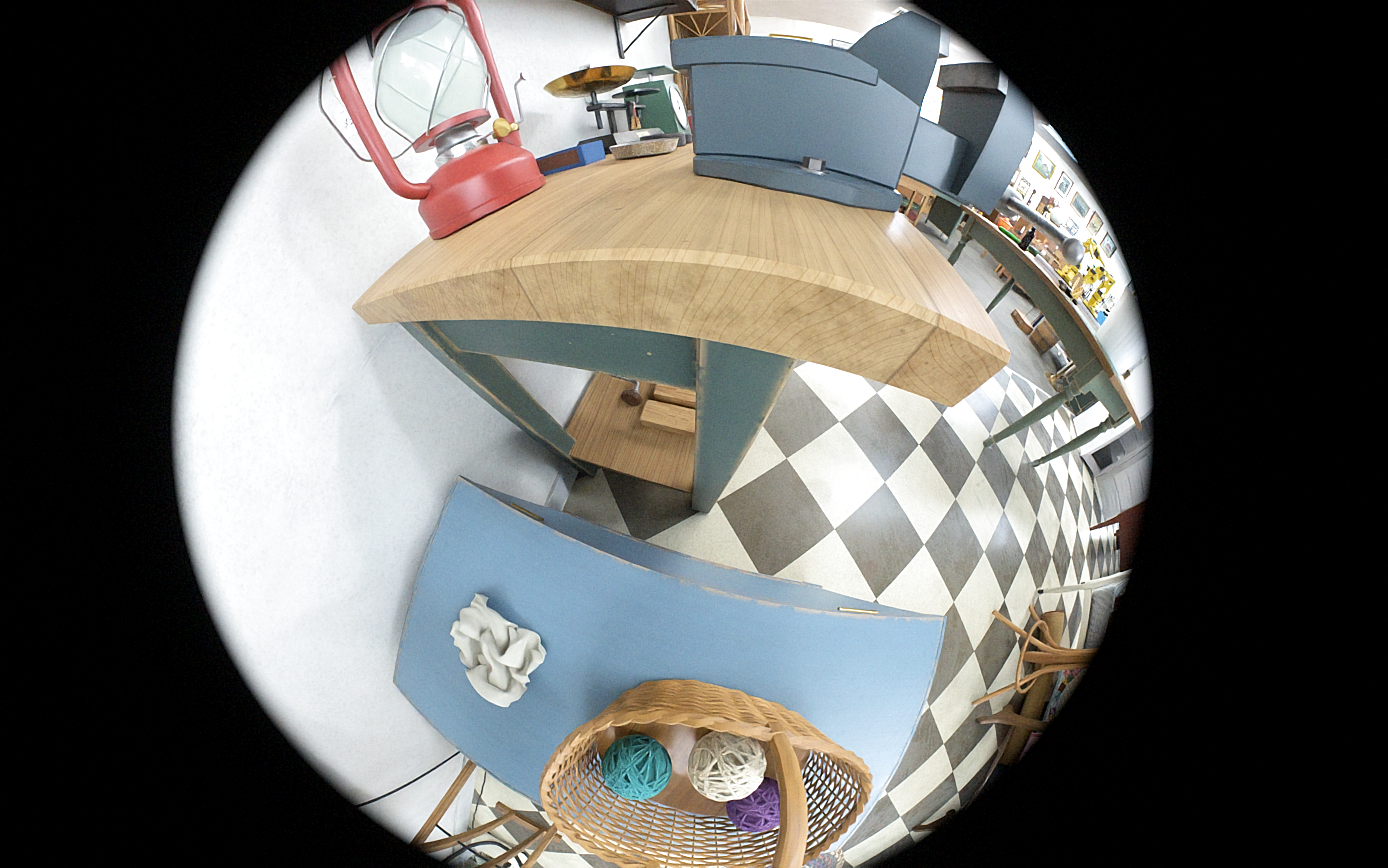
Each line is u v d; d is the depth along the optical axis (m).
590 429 0.706
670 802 0.106
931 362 0.059
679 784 0.122
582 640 0.230
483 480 0.480
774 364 0.131
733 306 0.076
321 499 0.158
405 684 0.170
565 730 0.169
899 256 0.063
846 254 0.062
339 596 0.158
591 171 0.195
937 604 0.484
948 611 0.456
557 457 0.756
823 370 0.988
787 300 0.066
